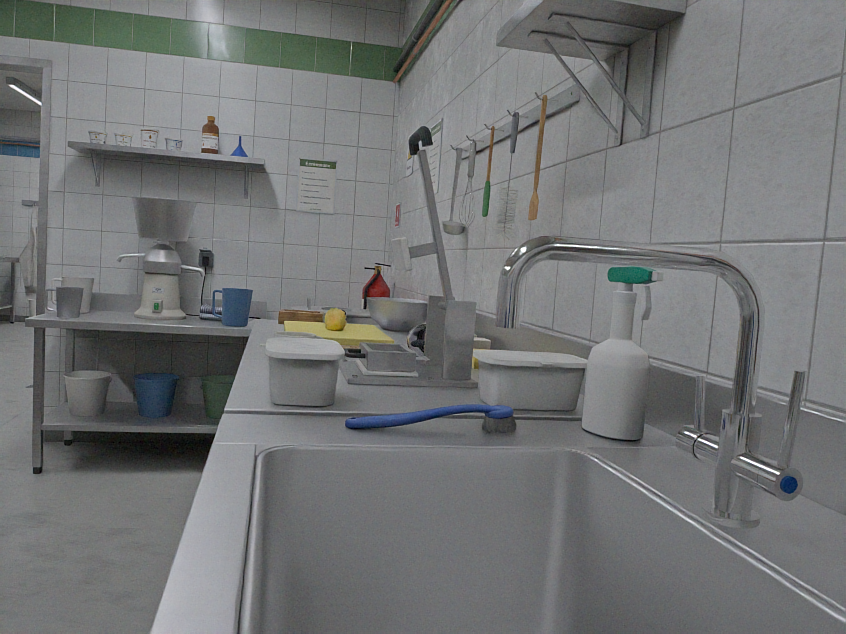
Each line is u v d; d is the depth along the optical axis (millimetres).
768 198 913
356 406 1092
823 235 816
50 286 3692
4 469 3254
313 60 3859
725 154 1007
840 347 783
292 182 3903
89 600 2118
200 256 3799
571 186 1543
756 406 860
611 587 818
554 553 923
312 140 3902
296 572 854
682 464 875
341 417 1009
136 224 3470
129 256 3487
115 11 3623
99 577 2271
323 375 1062
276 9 3792
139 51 3668
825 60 824
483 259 2177
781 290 881
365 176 3984
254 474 735
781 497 608
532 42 1327
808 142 846
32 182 8841
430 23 3174
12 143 8697
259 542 557
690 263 635
